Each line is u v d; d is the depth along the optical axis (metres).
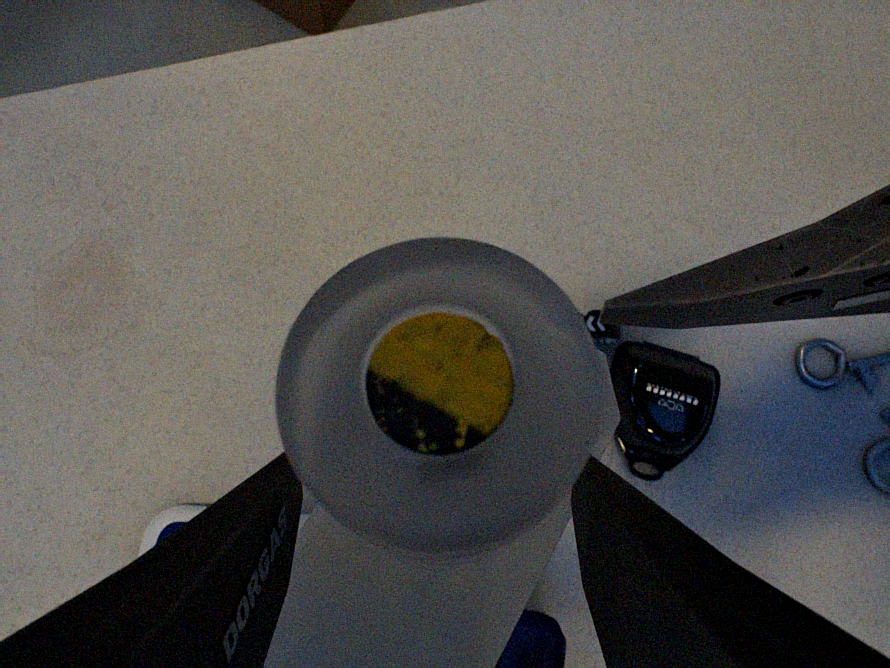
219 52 1.207
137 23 1.206
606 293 0.370
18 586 0.315
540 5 0.407
